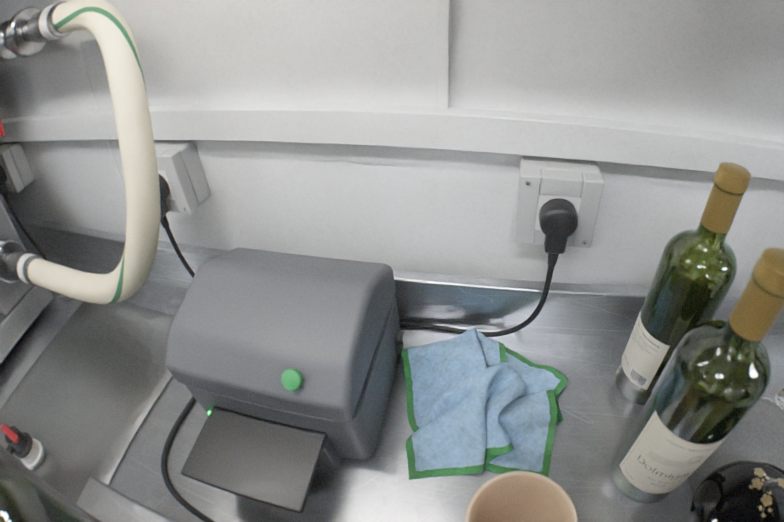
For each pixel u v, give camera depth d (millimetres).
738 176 304
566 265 526
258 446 307
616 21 361
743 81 383
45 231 502
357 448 349
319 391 302
